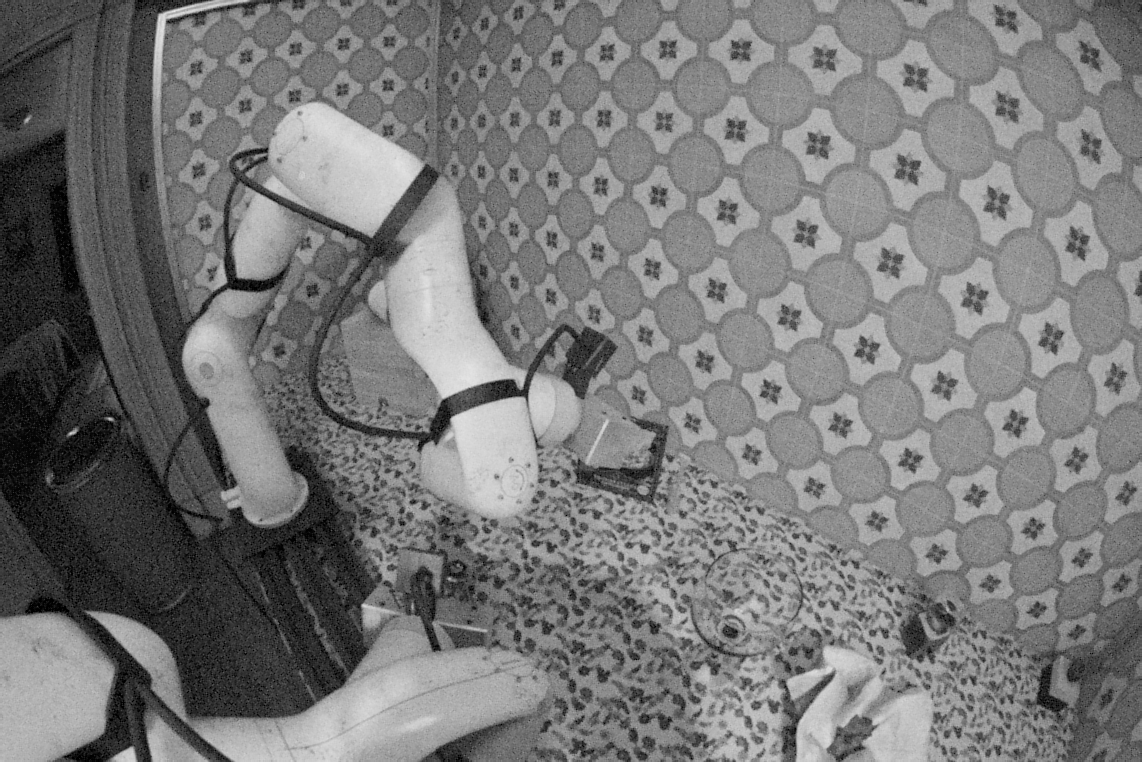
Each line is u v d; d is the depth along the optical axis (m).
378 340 0.822
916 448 0.494
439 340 0.377
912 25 0.292
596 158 0.713
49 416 1.612
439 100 0.957
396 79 0.871
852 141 0.424
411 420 0.882
